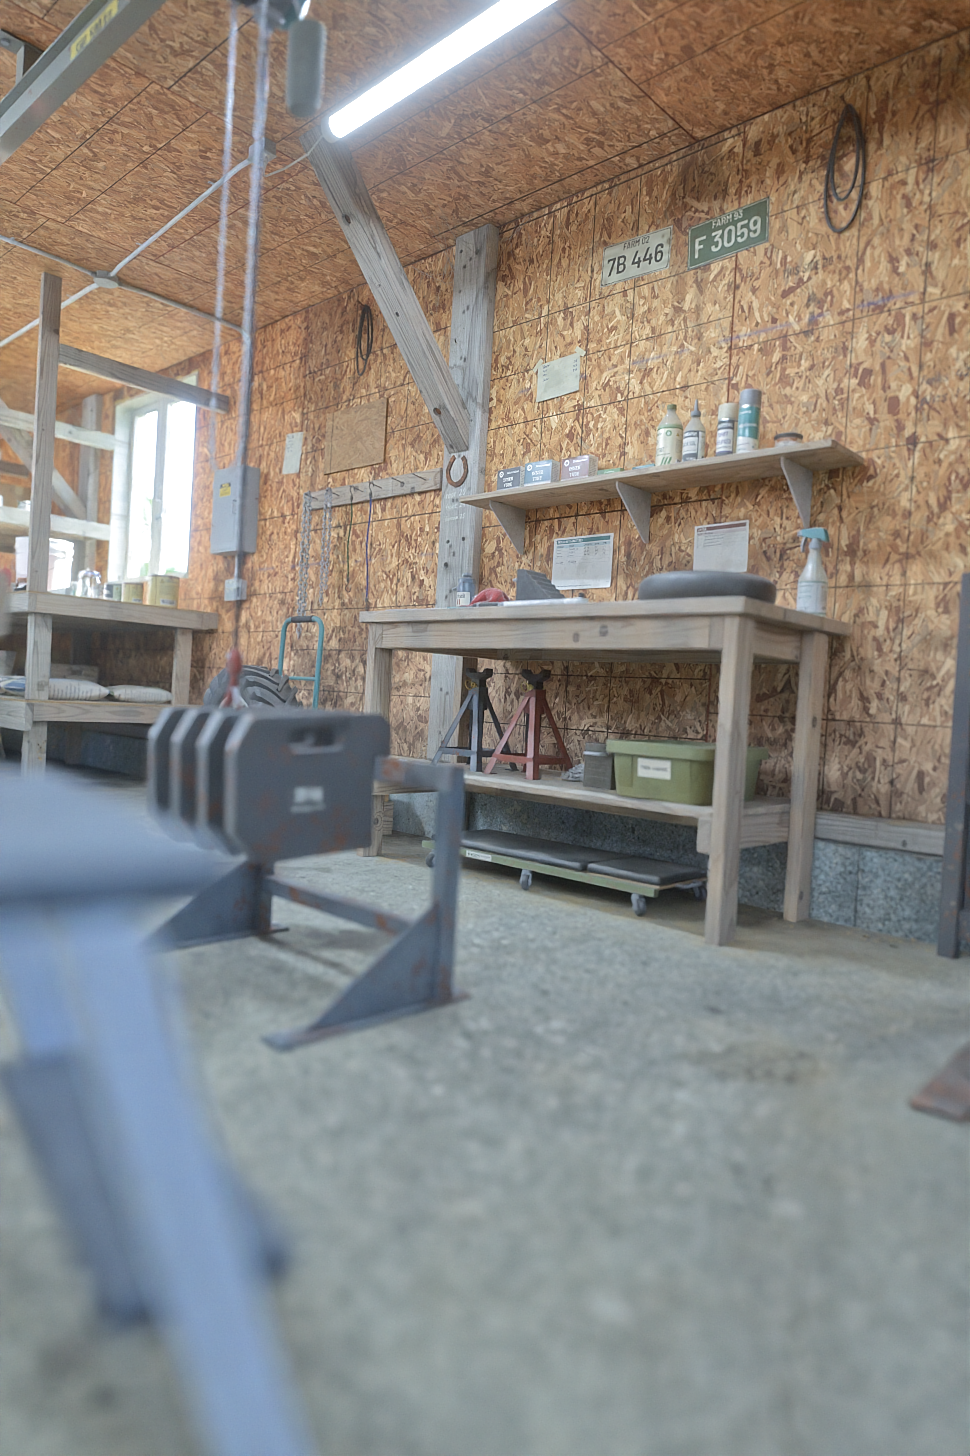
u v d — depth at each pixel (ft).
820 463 9.072
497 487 12.065
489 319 12.479
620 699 10.962
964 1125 4.451
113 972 1.492
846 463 9.019
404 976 5.599
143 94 10.148
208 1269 1.614
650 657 10.453
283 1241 1.799
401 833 12.834
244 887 7.105
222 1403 1.643
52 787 2.339
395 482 13.778
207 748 5.630
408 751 13.531
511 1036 5.289
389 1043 5.076
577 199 11.606
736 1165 3.926
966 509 8.389
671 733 10.468
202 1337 1.614
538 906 8.716
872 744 8.916
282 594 15.867
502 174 11.288
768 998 6.280
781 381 9.656
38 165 11.683
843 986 6.666
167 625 16.549
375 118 10.333
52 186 12.166
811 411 9.423
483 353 12.448
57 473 20.443
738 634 7.564
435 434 13.303
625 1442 2.410
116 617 15.852
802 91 9.486
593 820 10.705
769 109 9.796
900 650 8.757
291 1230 3.269
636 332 10.937
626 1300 2.989
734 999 6.214
